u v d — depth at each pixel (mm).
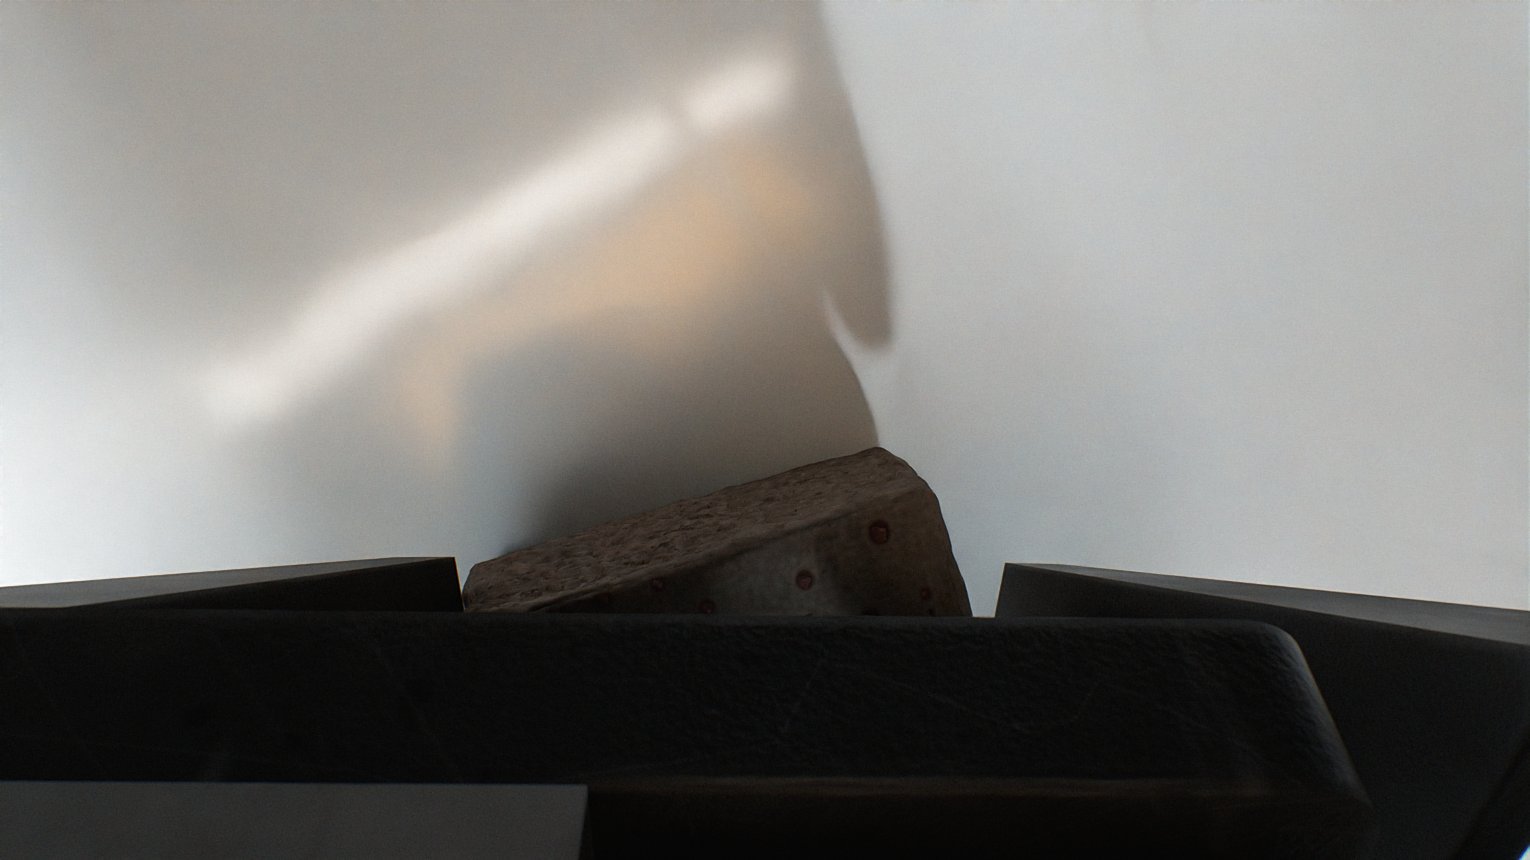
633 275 164
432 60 160
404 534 164
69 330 159
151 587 77
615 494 166
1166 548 172
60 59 156
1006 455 169
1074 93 166
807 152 164
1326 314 170
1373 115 169
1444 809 54
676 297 164
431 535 165
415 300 162
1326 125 168
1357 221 170
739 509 144
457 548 165
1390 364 172
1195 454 171
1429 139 169
